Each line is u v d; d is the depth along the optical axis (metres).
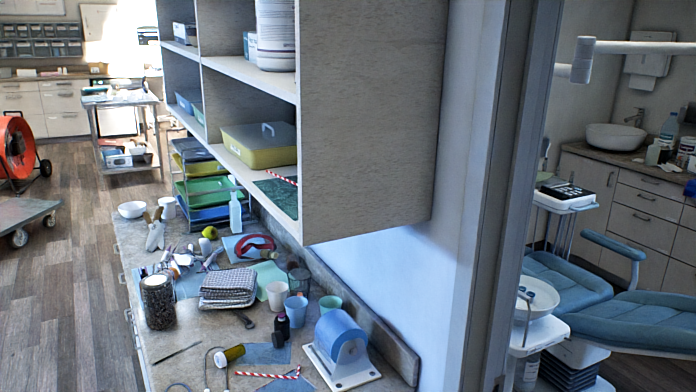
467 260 1.027
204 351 1.414
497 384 1.191
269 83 1.035
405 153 1.043
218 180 2.483
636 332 1.774
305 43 0.863
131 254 1.952
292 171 1.391
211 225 2.224
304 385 1.294
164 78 2.249
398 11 0.928
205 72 1.562
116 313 3.141
